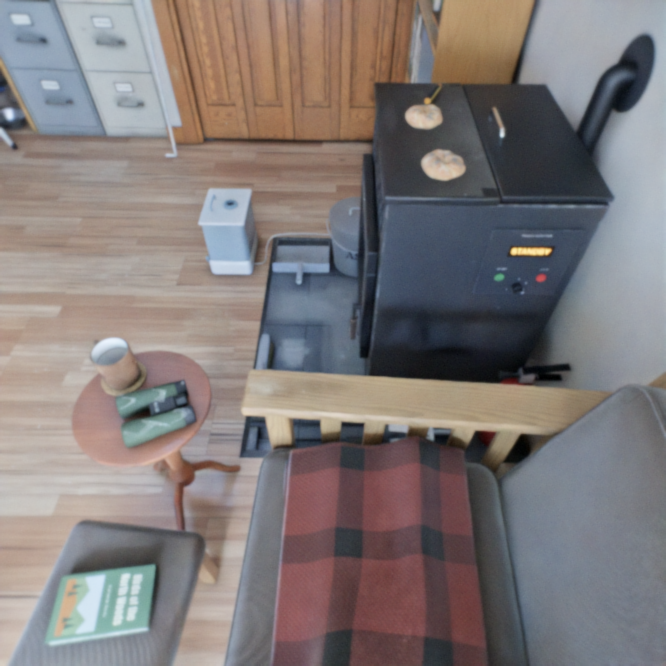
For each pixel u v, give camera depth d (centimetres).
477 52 169.2
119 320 192.9
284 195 249.5
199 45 247.4
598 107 110.4
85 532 112.0
